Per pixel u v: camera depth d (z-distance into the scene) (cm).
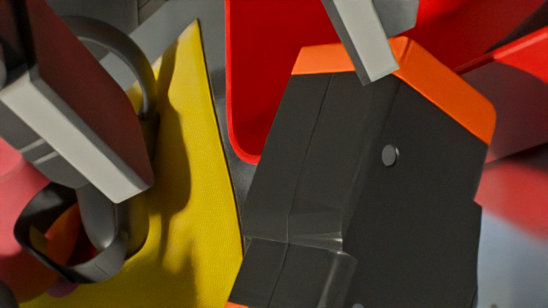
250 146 36.1
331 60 25.7
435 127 25.0
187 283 52.1
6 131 14.3
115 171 15.2
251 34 38.3
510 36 34.2
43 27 14.2
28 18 13.8
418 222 24.7
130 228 49.3
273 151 26.2
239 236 49.2
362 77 15.2
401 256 24.4
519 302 35.2
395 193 24.2
